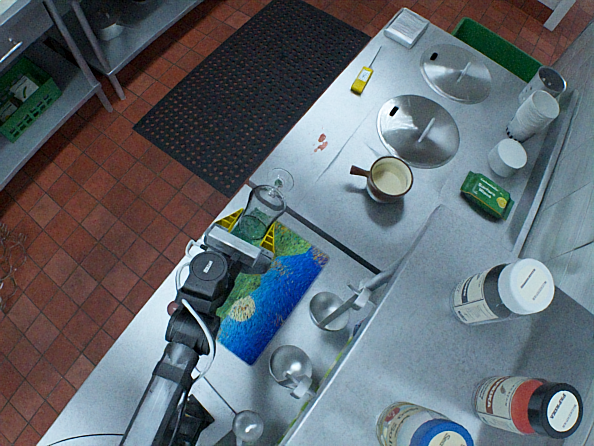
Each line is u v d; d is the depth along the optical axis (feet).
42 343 5.440
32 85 5.707
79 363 5.392
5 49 4.205
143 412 1.513
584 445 1.178
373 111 3.616
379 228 3.211
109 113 6.923
